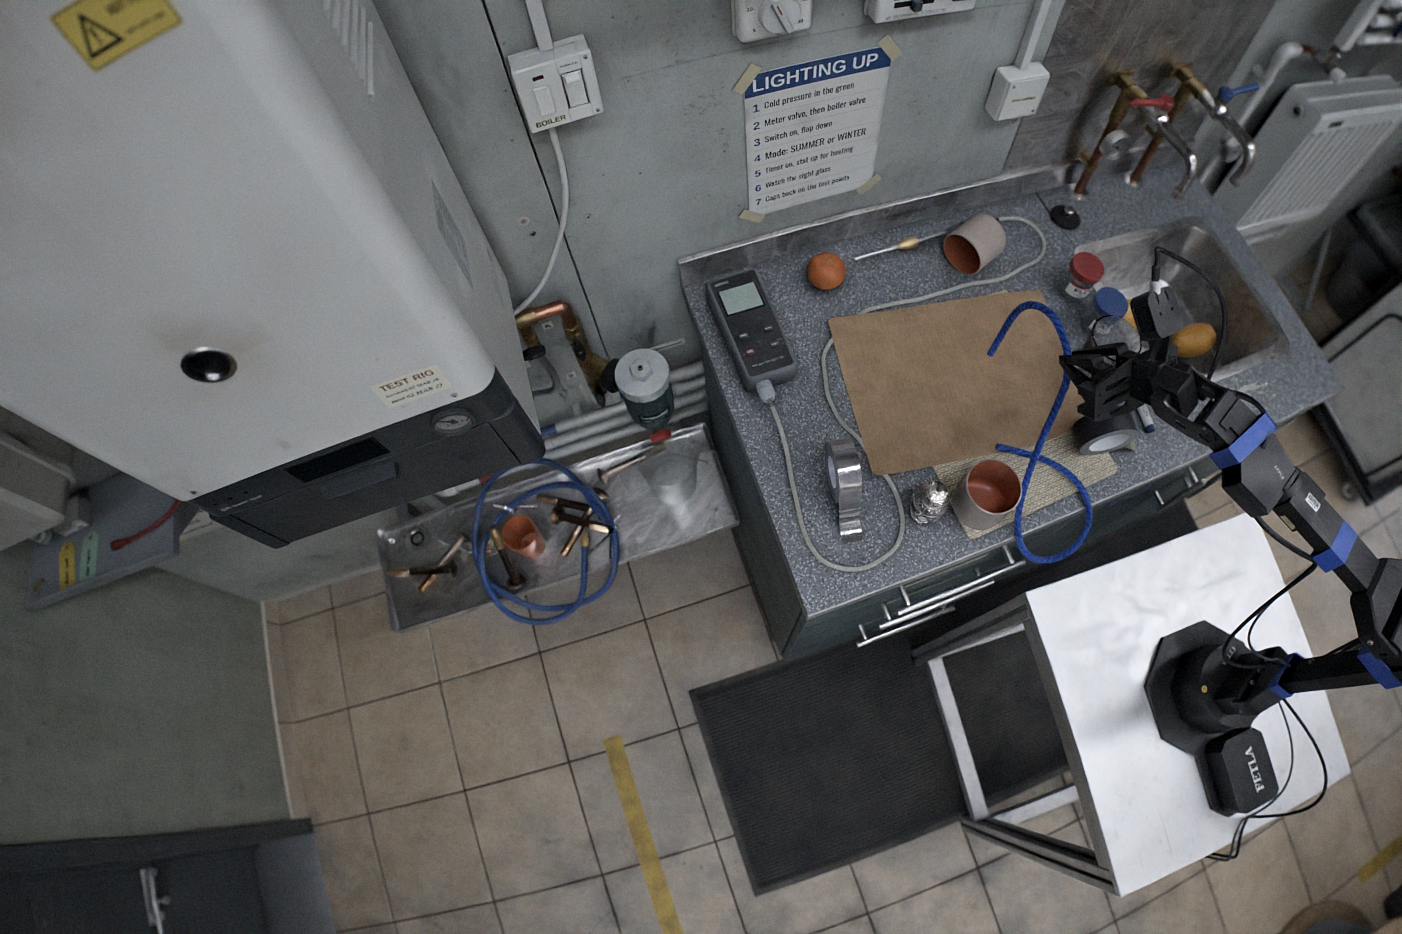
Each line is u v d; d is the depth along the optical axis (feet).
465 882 5.053
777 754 5.361
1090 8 2.629
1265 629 2.985
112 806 3.271
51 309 1.236
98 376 1.479
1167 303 1.971
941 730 5.342
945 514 3.110
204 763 4.288
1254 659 2.566
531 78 2.164
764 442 3.301
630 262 3.427
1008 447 3.161
